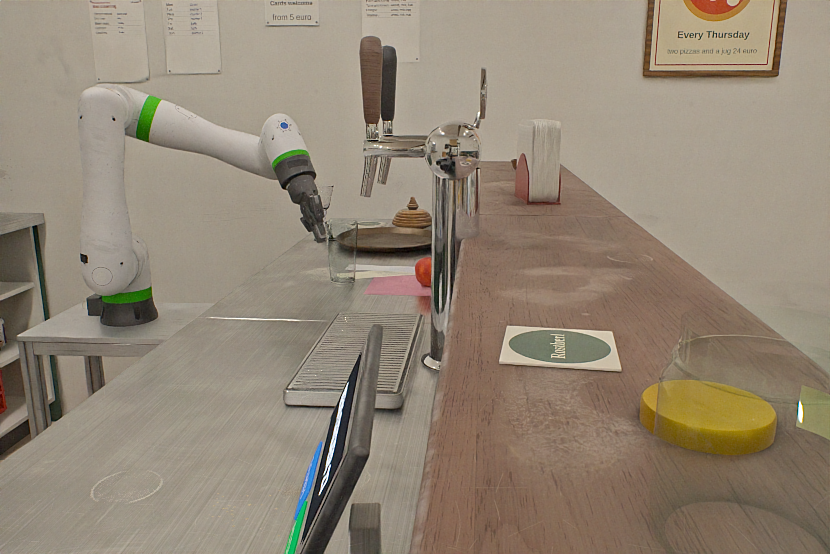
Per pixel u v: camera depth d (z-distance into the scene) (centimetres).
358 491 79.0
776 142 251.1
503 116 257.1
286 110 263.3
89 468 83.9
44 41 264.8
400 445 89.6
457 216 108.8
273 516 74.2
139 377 111.7
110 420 96.6
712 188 256.8
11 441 278.2
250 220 274.6
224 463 85.1
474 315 69.6
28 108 271.5
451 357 58.0
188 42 259.9
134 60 263.2
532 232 114.6
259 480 81.3
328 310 148.2
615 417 47.0
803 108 247.6
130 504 76.3
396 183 266.3
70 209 279.9
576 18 247.0
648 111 252.3
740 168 254.3
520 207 142.4
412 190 266.4
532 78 253.0
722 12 242.1
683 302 74.3
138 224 279.0
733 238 260.5
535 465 40.7
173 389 107.1
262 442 90.4
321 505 44.4
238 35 258.2
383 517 74.0
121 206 176.8
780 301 264.5
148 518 73.8
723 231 260.2
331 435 57.3
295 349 124.6
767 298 264.7
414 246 205.7
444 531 34.4
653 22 244.7
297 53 258.0
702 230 260.7
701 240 261.6
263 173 198.1
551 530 34.5
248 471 83.2
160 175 273.4
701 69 247.0
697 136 252.9
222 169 270.7
